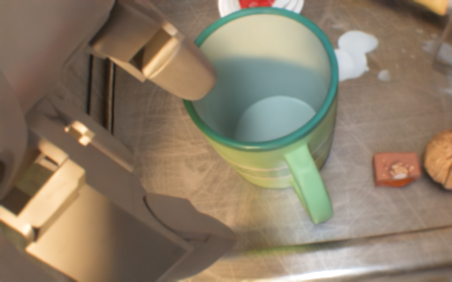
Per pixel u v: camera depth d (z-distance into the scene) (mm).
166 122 417
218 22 311
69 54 135
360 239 339
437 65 369
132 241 131
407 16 412
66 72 364
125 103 431
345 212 366
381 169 352
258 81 380
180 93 229
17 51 107
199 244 156
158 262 136
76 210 124
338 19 422
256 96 397
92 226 127
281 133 392
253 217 377
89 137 224
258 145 278
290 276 336
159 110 422
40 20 116
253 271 342
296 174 287
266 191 382
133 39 193
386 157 355
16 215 128
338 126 390
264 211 377
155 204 143
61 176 126
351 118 390
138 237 131
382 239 335
